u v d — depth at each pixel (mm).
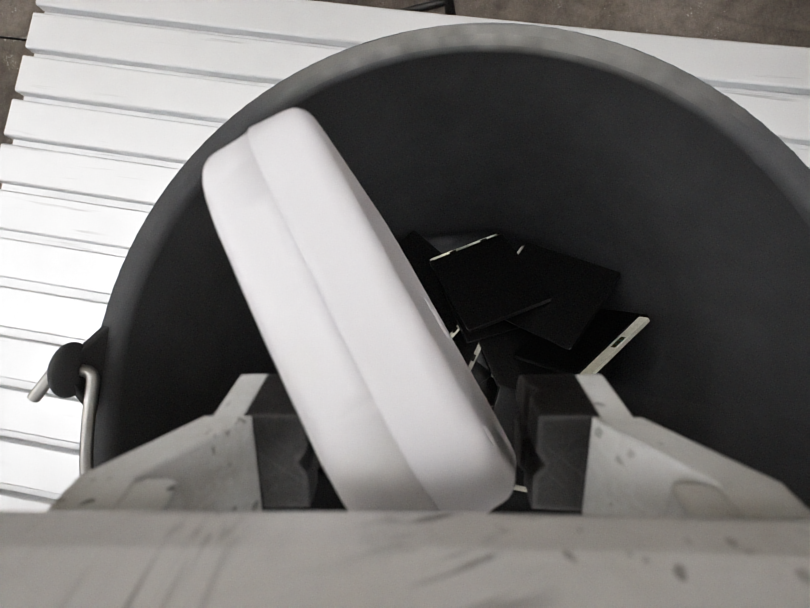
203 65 515
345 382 74
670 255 291
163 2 527
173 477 73
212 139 217
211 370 285
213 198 86
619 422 81
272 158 85
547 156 293
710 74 472
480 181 347
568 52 210
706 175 228
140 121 514
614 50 207
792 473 224
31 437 499
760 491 64
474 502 75
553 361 360
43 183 515
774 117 463
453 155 311
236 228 84
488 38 212
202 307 265
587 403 86
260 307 80
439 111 262
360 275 77
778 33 1260
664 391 342
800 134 459
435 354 74
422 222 421
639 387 378
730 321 265
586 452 85
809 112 461
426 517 51
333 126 249
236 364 314
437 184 352
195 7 523
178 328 248
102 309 495
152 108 515
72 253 504
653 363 355
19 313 501
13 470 484
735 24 1271
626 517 51
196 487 77
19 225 512
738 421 265
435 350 75
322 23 510
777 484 65
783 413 234
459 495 73
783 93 476
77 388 196
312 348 76
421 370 72
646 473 75
